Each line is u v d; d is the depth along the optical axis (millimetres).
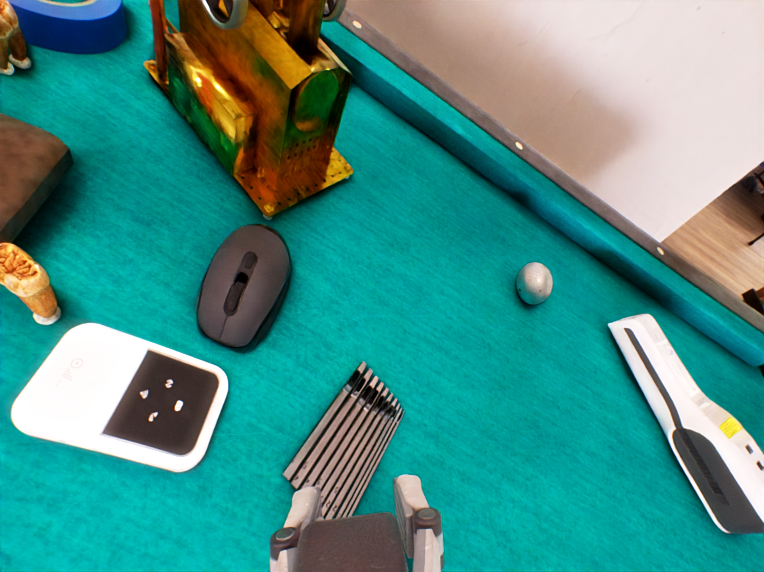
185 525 212
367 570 64
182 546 208
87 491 202
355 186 418
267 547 224
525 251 505
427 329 362
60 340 230
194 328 267
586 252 580
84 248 261
